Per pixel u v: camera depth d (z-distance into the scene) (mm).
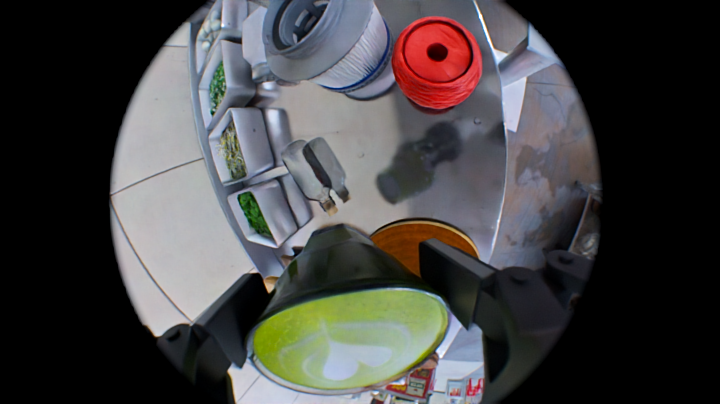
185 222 209
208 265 242
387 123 145
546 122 462
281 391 294
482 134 110
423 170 149
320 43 74
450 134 124
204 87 193
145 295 103
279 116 195
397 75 88
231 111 159
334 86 137
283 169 234
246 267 329
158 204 159
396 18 91
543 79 366
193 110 194
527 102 486
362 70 111
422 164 147
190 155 217
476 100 100
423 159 145
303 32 93
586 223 363
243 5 112
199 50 151
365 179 182
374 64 113
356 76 117
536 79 393
